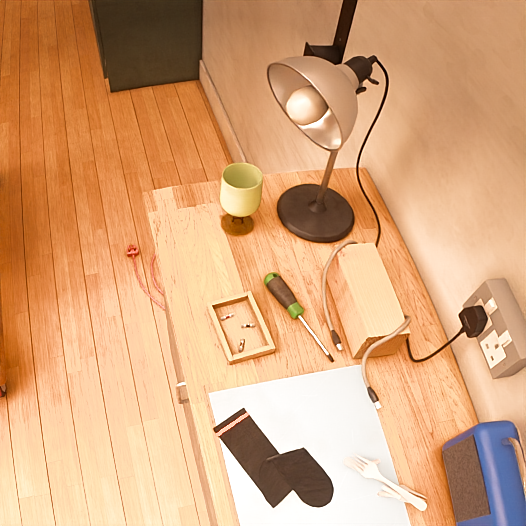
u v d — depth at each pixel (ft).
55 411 5.896
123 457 5.763
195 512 5.615
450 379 2.861
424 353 2.901
